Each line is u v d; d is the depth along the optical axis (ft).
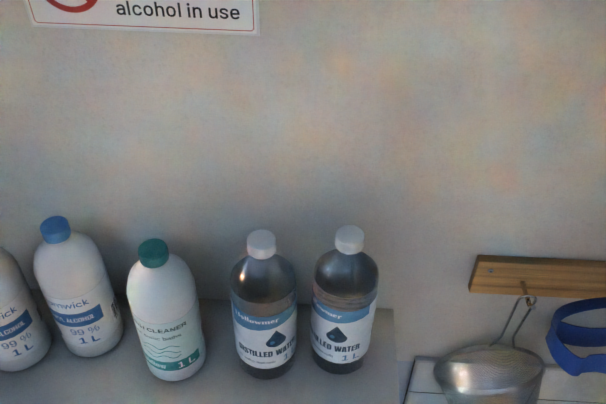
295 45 2.154
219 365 2.895
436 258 2.877
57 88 2.337
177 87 2.303
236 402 2.759
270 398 2.776
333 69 2.211
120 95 2.342
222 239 2.871
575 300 3.030
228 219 2.776
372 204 2.661
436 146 2.424
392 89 2.255
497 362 3.416
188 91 2.312
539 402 3.658
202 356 2.844
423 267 2.926
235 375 2.858
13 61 2.265
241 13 2.070
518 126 2.336
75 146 2.531
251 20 2.086
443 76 2.205
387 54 2.157
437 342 3.345
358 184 2.585
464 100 2.270
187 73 2.258
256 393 2.793
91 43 2.195
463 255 2.852
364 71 2.209
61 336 3.000
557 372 3.428
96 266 2.608
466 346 3.355
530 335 3.252
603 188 2.524
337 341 2.659
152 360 2.727
